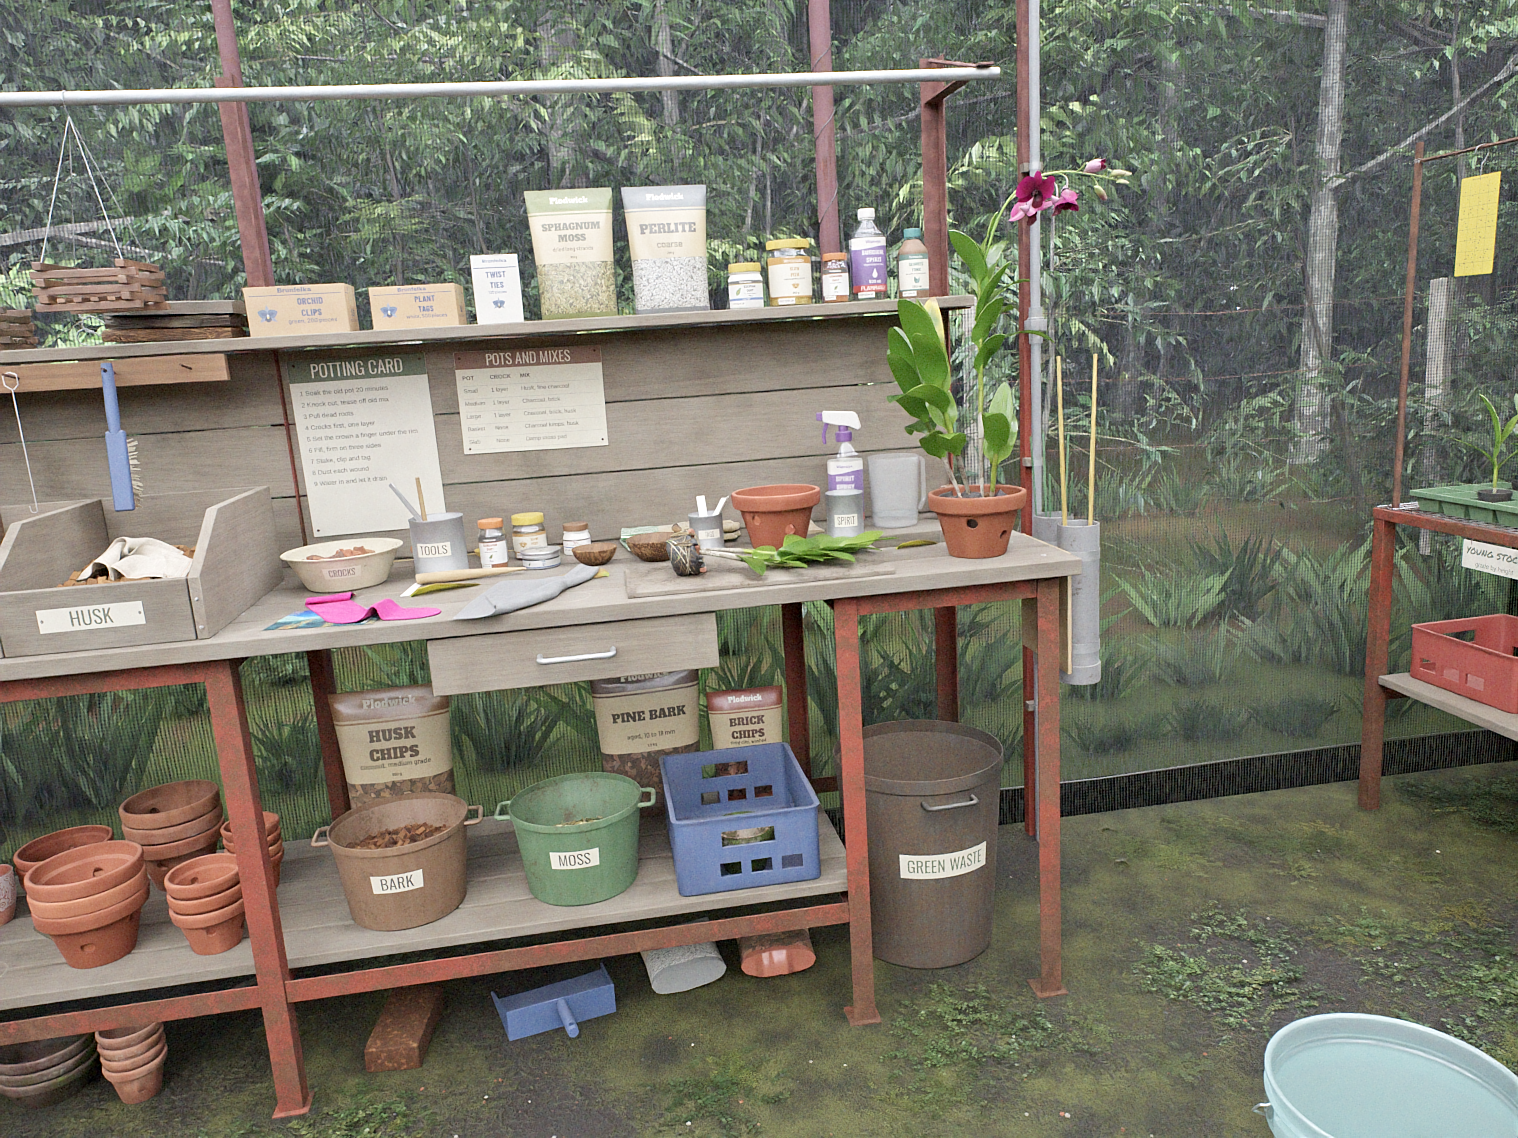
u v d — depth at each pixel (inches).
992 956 89.06
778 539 84.29
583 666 72.19
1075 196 72.82
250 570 77.76
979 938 88.72
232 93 72.57
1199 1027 78.75
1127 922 92.83
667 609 71.88
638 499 94.05
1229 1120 69.65
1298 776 116.32
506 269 84.35
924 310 75.00
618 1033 82.16
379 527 90.99
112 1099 78.73
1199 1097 71.81
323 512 90.06
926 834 84.40
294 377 87.65
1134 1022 79.74
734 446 94.44
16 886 89.14
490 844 90.91
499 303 84.70
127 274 71.71
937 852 84.83
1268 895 95.78
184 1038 85.26
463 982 90.19
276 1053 74.96
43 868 76.81
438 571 82.03
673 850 82.87
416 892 77.49
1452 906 92.37
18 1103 78.11
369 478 90.09
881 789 84.25
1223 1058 75.38
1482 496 94.58
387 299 82.95
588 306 86.24
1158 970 85.34
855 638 75.53
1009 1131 69.80
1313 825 108.05
